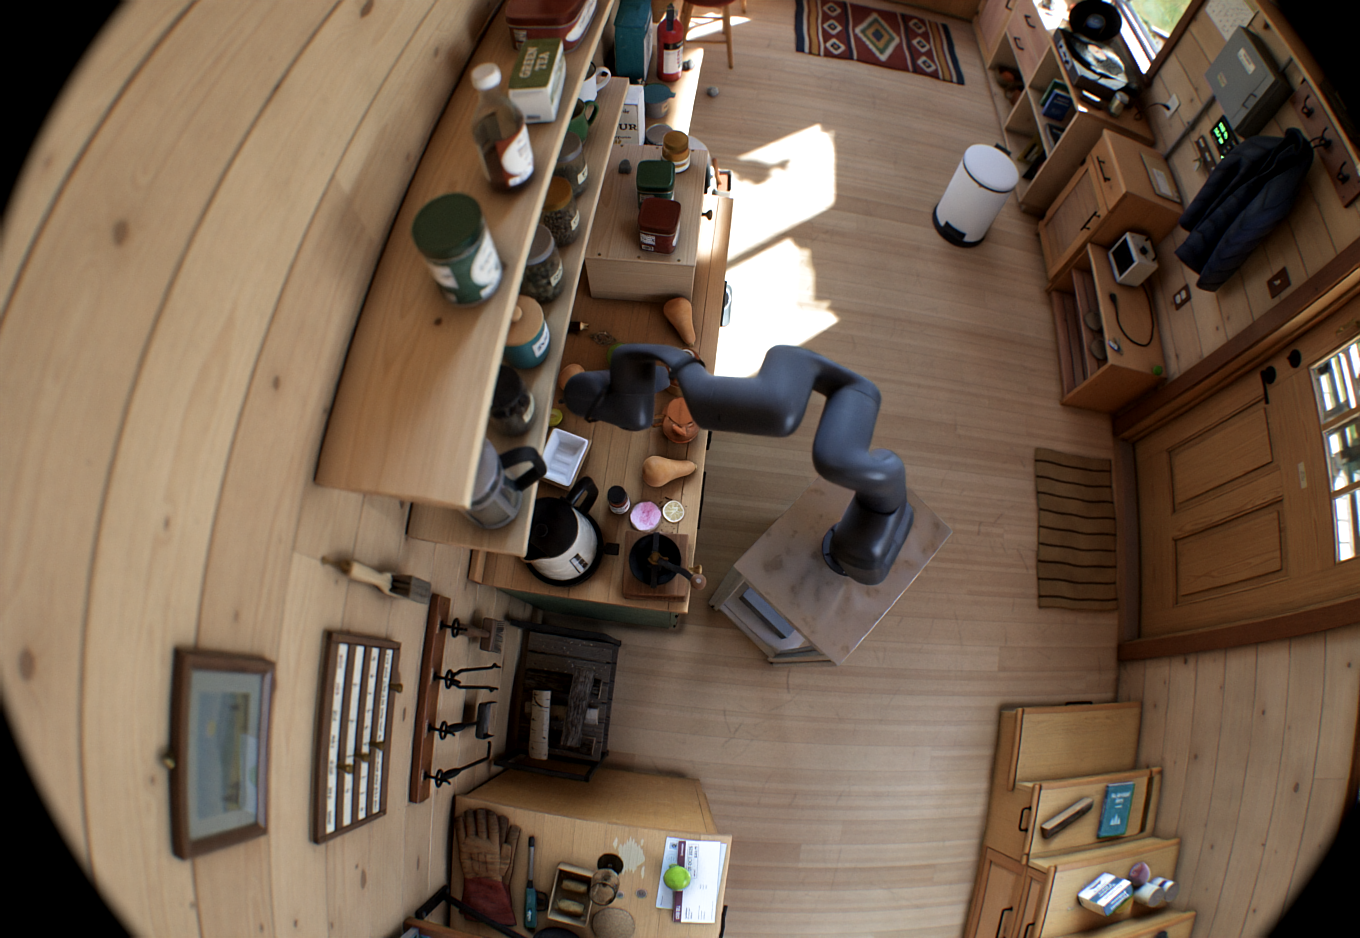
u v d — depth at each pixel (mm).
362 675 854
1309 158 1178
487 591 1571
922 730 2240
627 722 2213
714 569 2383
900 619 2358
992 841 2036
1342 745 988
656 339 1636
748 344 2640
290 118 521
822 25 3293
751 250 2771
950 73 3239
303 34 484
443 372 763
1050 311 2784
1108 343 2241
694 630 2318
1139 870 1521
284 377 628
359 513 859
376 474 724
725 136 2964
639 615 1860
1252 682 1490
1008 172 2475
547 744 1806
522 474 1031
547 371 1125
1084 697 2284
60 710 281
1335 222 1175
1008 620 2369
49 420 285
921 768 2198
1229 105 1521
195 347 463
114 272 334
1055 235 2670
